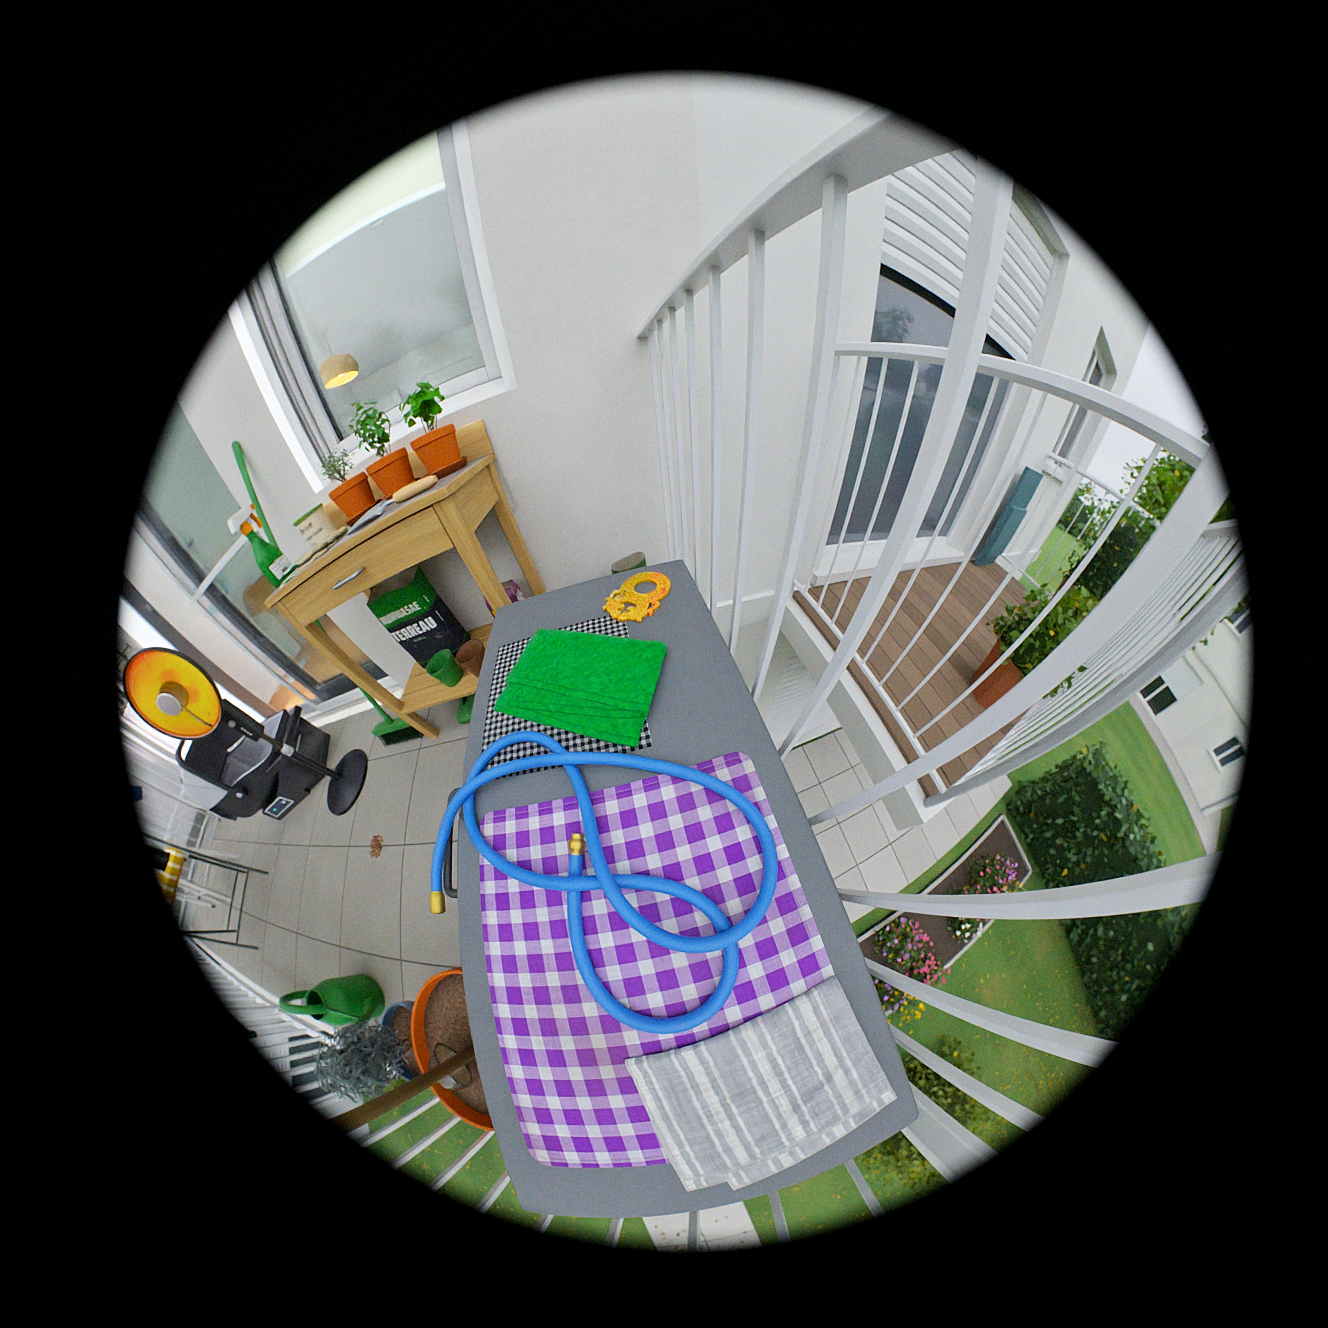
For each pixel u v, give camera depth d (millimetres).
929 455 95
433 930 486
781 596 299
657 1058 126
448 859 252
